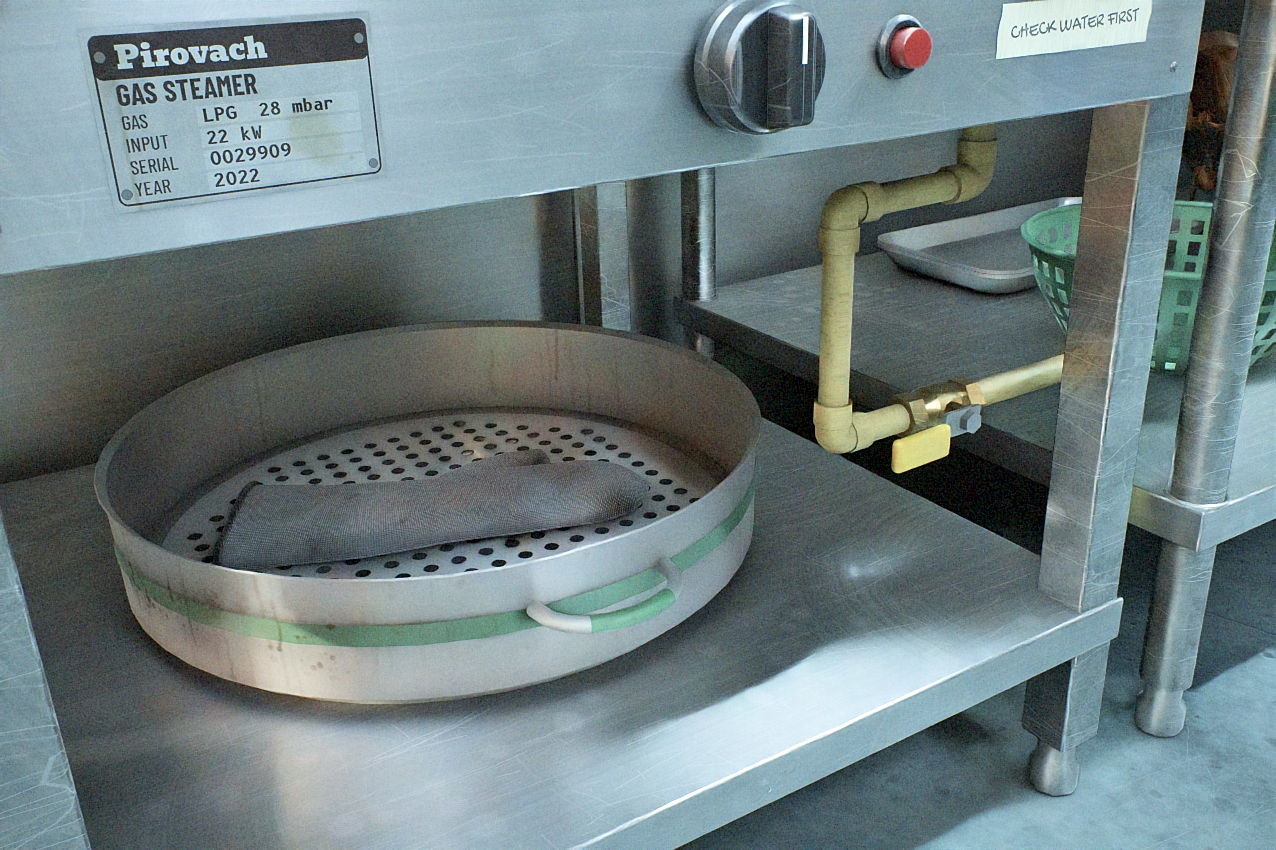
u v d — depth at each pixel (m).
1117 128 0.682
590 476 0.933
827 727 0.687
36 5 0.347
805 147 0.514
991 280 1.291
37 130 0.357
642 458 1.009
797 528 0.912
